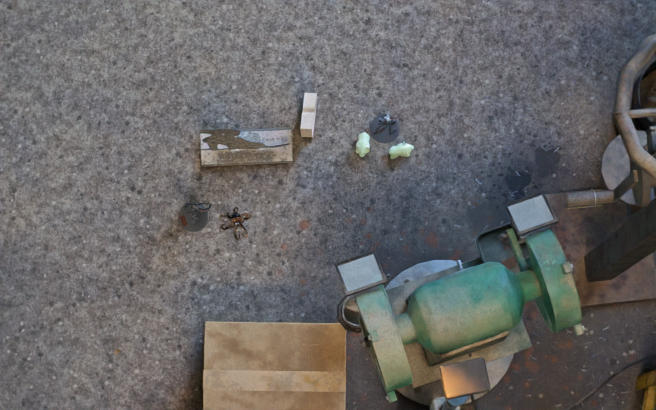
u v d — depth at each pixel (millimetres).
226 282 4459
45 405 4405
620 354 4437
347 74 4547
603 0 4584
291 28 4565
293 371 4125
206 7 4573
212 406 4111
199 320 4443
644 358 4436
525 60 4557
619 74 3195
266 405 4112
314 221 4485
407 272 4450
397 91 4541
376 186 4500
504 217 4490
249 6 4574
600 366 4432
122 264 4464
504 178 4507
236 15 4570
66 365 4422
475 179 4506
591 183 4506
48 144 4512
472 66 4553
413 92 4541
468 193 4500
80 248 4470
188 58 4551
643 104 4296
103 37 4558
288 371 4125
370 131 4521
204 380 4120
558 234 4459
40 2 4572
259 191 4497
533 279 3731
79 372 4419
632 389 4423
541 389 4421
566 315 3680
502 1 4582
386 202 4495
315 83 4543
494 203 4496
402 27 4568
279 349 4133
